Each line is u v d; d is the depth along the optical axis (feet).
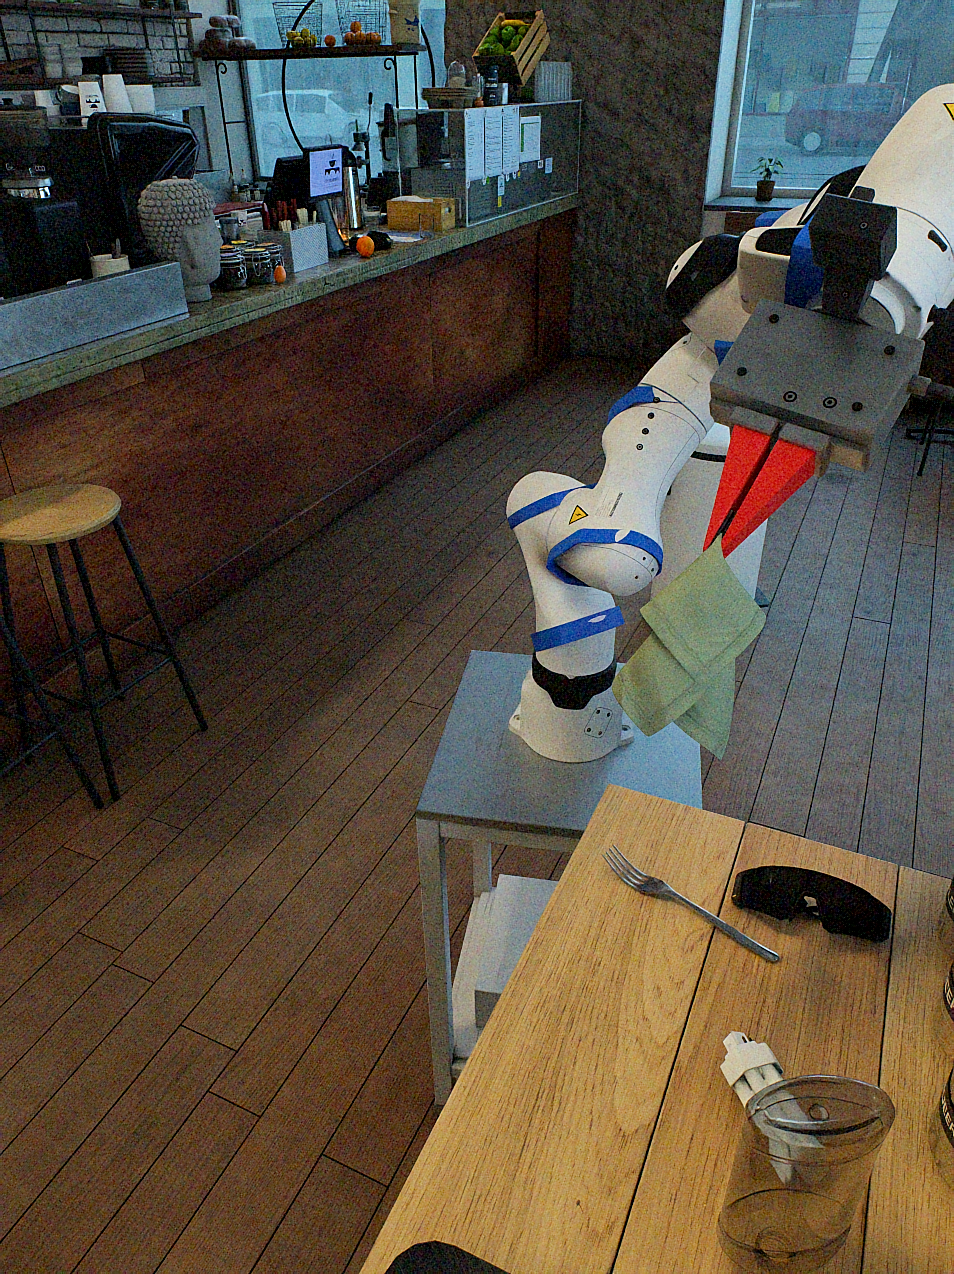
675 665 1.902
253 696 9.168
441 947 4.453
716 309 3.419
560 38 17.307
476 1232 2.166
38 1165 5.217
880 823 7.479
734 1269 2.090
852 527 12.339
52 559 6.972
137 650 9.748
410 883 7.004
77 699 9.115
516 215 15.799
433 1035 4.843
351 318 12.220
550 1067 2.524
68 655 8.959
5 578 7.405
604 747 4.285
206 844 7.397
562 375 18.835
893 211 1.638
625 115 17.488
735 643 1.889
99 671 9.308
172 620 10.155
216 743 8.526
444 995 4.646
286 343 11.058
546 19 17.258
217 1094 5.568
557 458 14.744
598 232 18.759
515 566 11.512
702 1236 2.151
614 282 19.098
